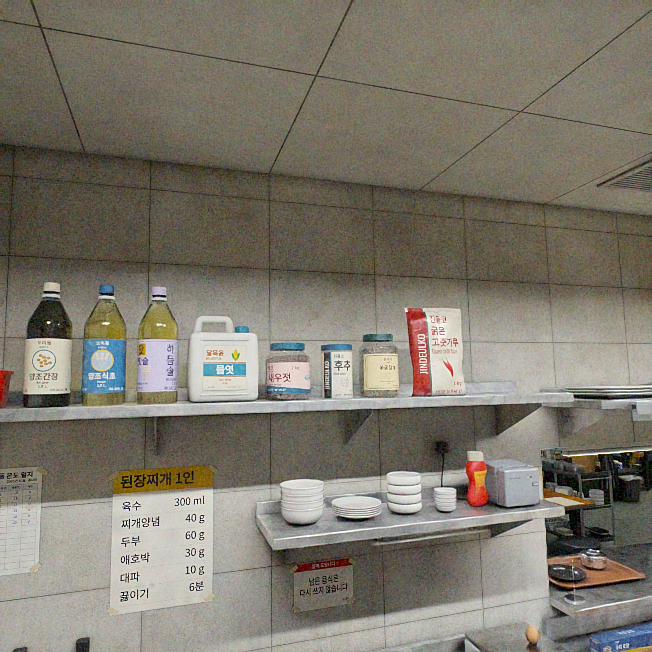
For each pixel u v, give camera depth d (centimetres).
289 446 171.0
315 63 117.8
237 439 166.0
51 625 144.6
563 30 108.2
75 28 104.9
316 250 181.6
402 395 177.5
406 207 194.9
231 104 134.5
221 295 169.5
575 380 210.6
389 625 174.9
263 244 175.9
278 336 174.0
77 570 148.0
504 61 118.3
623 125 149.4
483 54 115.7
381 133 151.6
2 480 144.5
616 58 118.0
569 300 214.2
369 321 185.0
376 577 175.4
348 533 145.2
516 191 200.4
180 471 159.4
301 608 166.2
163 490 157.3
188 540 157.9
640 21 105.8
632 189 197.7
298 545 140.4
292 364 144.8
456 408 192.1
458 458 190.0
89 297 157.0
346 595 171.3
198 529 159.2
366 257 187.4
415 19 104.1
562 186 196.0
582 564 228.6
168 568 155.3
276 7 100.1
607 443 212.2
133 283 161.4
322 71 120.9
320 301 180.0
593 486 741.6
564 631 193.5
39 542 145.8
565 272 215.1
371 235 189.0
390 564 177.4
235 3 98.8
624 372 219.1
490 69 121.3
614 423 214.4
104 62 116.1
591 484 740.9
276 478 168.5
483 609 186.5
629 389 185.0
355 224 187.5
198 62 116.7
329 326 180.0
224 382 138.4
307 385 147.5
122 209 162.8
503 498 166.9
